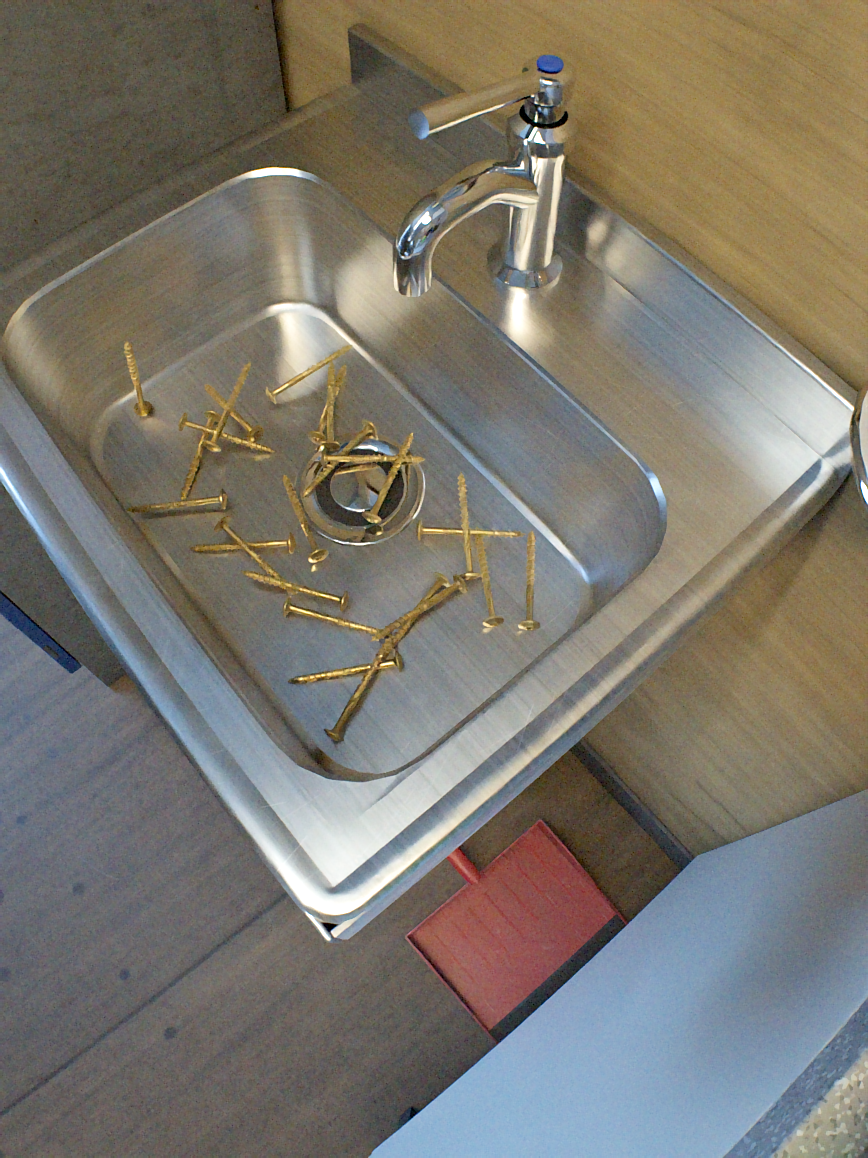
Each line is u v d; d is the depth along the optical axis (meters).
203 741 0.392
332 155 0.569
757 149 0.389
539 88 0.393
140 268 0.556
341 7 0.578
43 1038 1.049
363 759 0.513
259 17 0.628
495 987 1.099
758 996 0.449
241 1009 1.081
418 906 1.149
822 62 0.330
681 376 0.490
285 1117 1.021
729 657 0.723
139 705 1.263
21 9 0.494
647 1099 0.437
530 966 1.112
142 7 0.555
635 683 0.441
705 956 0.618
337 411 0.621
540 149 0.421
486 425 0.572
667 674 0.845
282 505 0.587
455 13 0.492
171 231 0.552
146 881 1.152
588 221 0.504
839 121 0.343
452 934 1.130
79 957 1.101
